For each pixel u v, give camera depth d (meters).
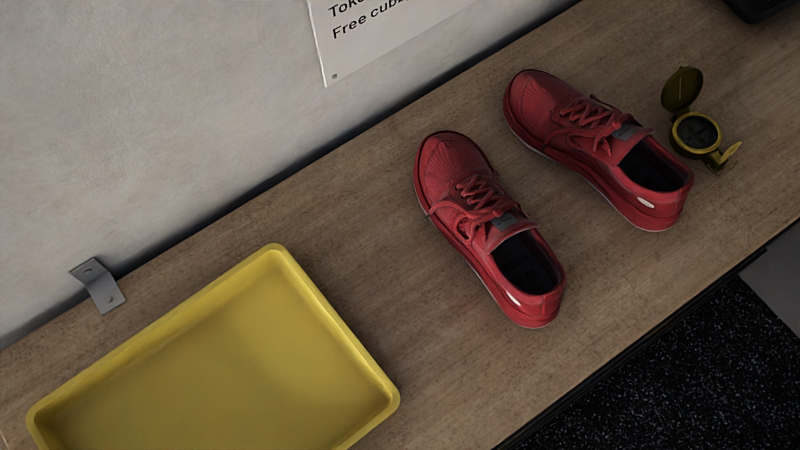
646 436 1.702
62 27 0.528
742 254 0.812
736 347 1.785
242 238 0.829
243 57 0.673
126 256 0.818
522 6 0.915
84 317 0.794
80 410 0.749
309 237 0.828
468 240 0.763
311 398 0.750
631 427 1.711
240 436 0.736
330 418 0.742
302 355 0.769
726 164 0.858
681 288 0.797
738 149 0.866
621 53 0.926
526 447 1.696
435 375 0.762
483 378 0.760
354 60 0.775
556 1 0.960
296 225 0.835
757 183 0.848
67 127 0.609
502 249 0.794
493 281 0.774
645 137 0.798
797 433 1.700
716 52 0.924
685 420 1.716
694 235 0.822
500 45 0.962
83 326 0.789
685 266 0.807
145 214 0.776
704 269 0.805
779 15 0.946
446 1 0.793
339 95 0.822
